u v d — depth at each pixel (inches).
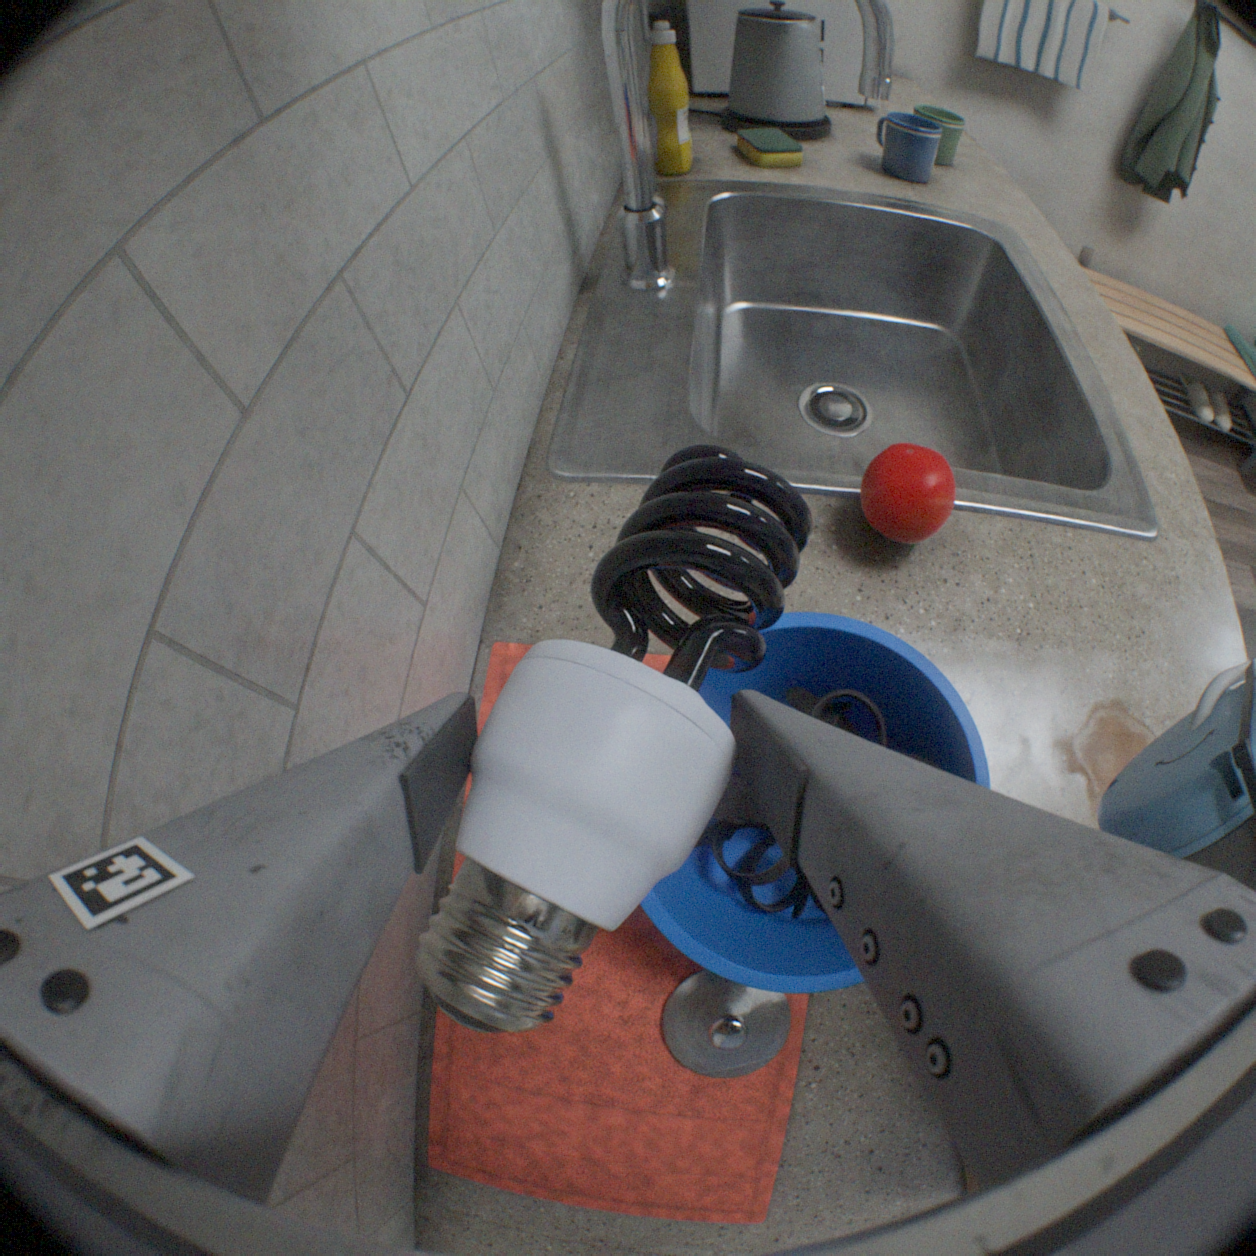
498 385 13.41
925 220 20.84
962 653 12.70
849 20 20.72
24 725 2.85
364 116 5.77
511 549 14.92
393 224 7.63
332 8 3.73
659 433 15.85
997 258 20.29
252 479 5.96
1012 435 21.17
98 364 3.25
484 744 3.50
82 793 3.50
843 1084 9.23
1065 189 39.15
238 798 2.01
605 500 15.23
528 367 15.28
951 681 12.47
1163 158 25.02
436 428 10.68
